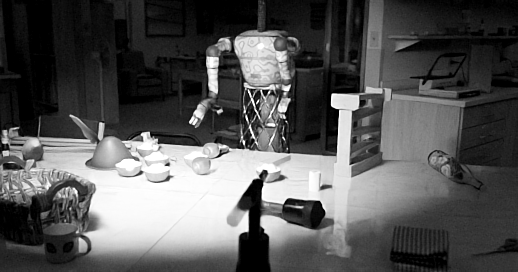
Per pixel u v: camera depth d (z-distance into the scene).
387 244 1.520
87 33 6.687
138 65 9.694
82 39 6.659
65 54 6.740
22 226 1.589
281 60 2.435
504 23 5.164
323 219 1.707
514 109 4.022
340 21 13.561
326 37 4.179
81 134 3.010
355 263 1.392
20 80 8.504
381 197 1.944
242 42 2.672
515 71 4.838
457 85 4.188
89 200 1.558
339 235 1.578
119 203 1.835
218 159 2.465
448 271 1.316
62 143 2.618
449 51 4.506
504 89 4.187
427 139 3.654
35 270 1.328
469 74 3.934
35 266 1.350
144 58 10.213
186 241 1.516
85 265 1.360
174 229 1.602
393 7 3.838
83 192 1.504
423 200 1.920
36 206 1.399
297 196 1.936
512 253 1.473
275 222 1.673
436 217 1.747
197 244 1.496
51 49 6.907
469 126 3.546
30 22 7.230
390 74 3.954
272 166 2.099
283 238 1.547
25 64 8.247
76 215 1.538
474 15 4.709
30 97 8.272
